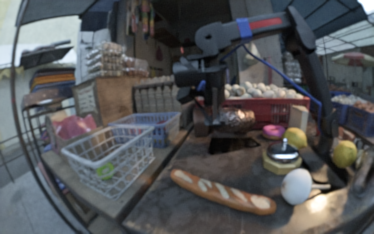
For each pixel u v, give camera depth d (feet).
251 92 1.898
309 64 0.759
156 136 1.537
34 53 3.704
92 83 1.578
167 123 1.532
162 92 2.167
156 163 1.250
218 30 0.792
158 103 2.241
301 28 0.646
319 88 0.778
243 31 0.775
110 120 1.842
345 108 2.023
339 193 0.411
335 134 0.784
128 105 2.286
